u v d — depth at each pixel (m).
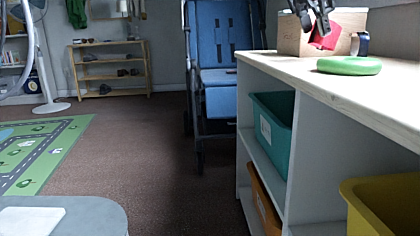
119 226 0.504
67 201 0.585
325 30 0.463
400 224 0.345
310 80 0.330
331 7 0.429
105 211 0.549
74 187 1.167
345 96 0.249
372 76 0.346
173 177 1.229
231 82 1.167
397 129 0.180
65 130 1.894
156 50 2.931
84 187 1.166
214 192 1.101
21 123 2.098
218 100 1.134
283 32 0.700
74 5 2.560
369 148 0.416
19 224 0.497
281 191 0.562
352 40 0.587
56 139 1.728
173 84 3.064
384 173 0.435
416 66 0.432
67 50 2.869
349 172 0.430
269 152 0.689
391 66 0.437
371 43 0.711
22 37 2.767
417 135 0.163
